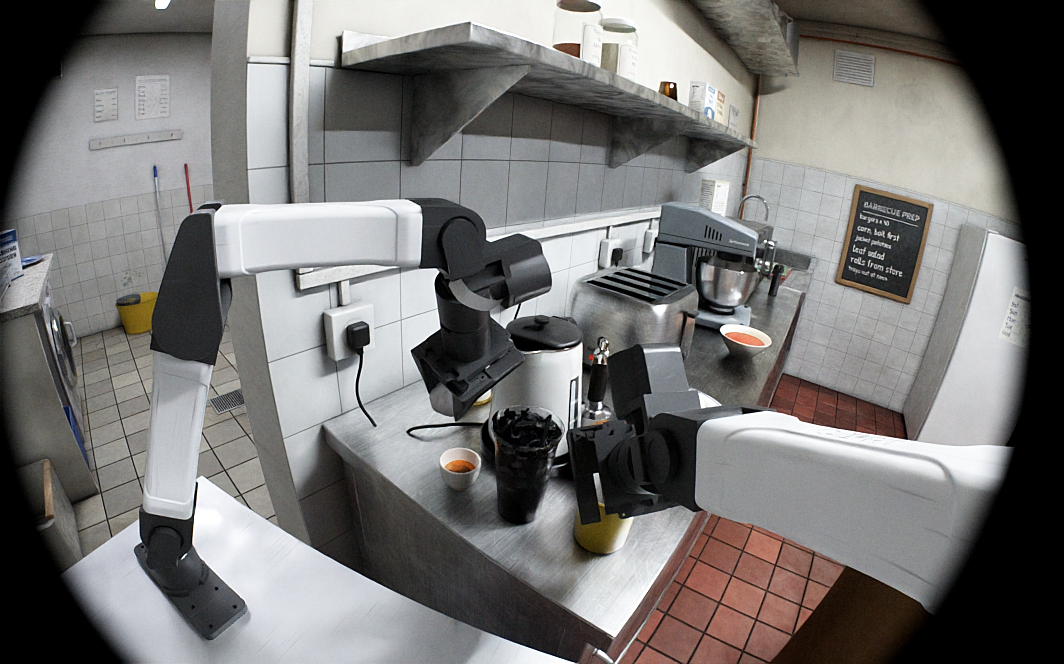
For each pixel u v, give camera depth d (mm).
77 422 1647
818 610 786
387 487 668
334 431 756
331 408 786
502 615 587
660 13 1345
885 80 2094
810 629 765
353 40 602
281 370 685
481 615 627
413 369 927
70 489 1328
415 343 911
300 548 525
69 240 2495
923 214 2157
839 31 2162
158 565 368
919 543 108
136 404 2096
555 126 1064
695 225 1321
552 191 1132
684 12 1497
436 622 451
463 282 435
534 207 1092
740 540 1603
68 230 2469
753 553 1531
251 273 349
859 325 2620
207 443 1919
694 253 1674
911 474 120
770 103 2660
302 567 496
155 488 358
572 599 480
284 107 564
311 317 706
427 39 483
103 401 2052
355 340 723
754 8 1412
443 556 645
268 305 639
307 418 749
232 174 601
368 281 778
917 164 2113
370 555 855
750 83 2542
